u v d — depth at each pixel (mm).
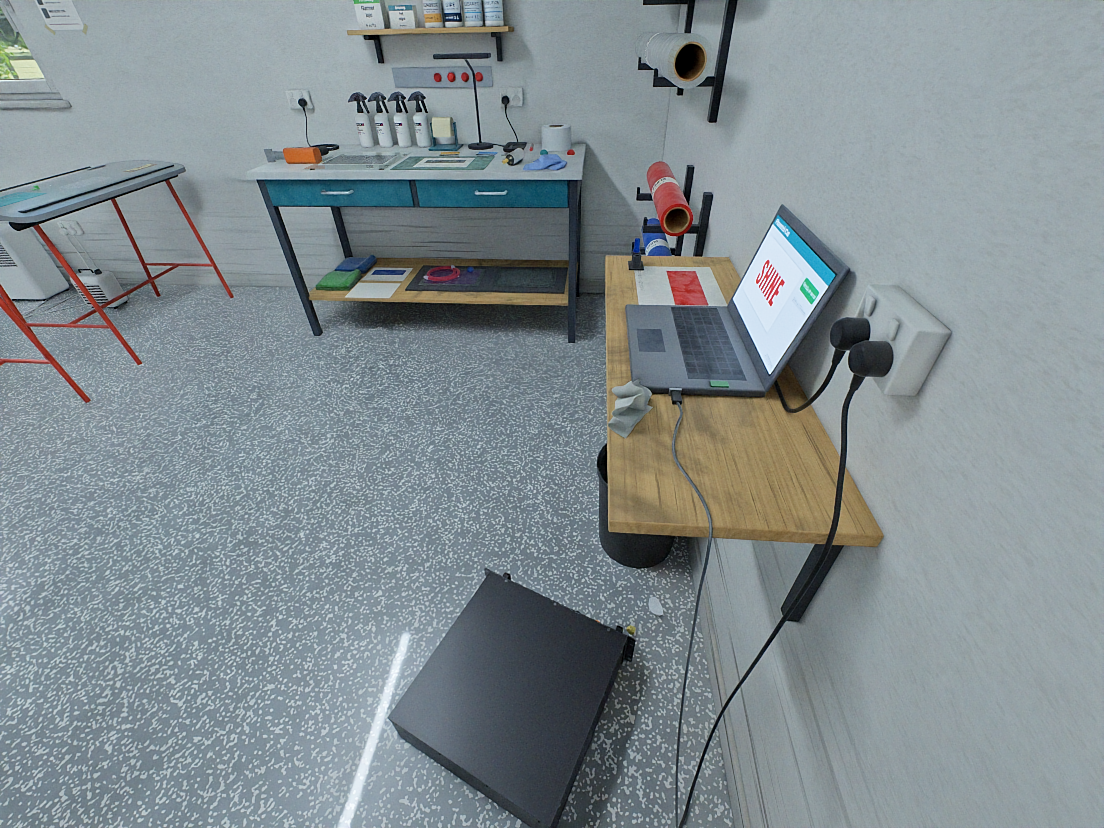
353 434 2144
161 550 1674
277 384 2465
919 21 565
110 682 1332
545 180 2205
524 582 1552
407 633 1426
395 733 1222
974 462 461
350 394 2384
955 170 499
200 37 2556
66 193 2306
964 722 461
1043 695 384
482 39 2460
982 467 451
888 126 618
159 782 1151
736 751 1103
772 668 919
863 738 621
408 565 1609
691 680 1309
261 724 1244
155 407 2329
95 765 1180
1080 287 367
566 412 2240
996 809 422
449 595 1520
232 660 1373
